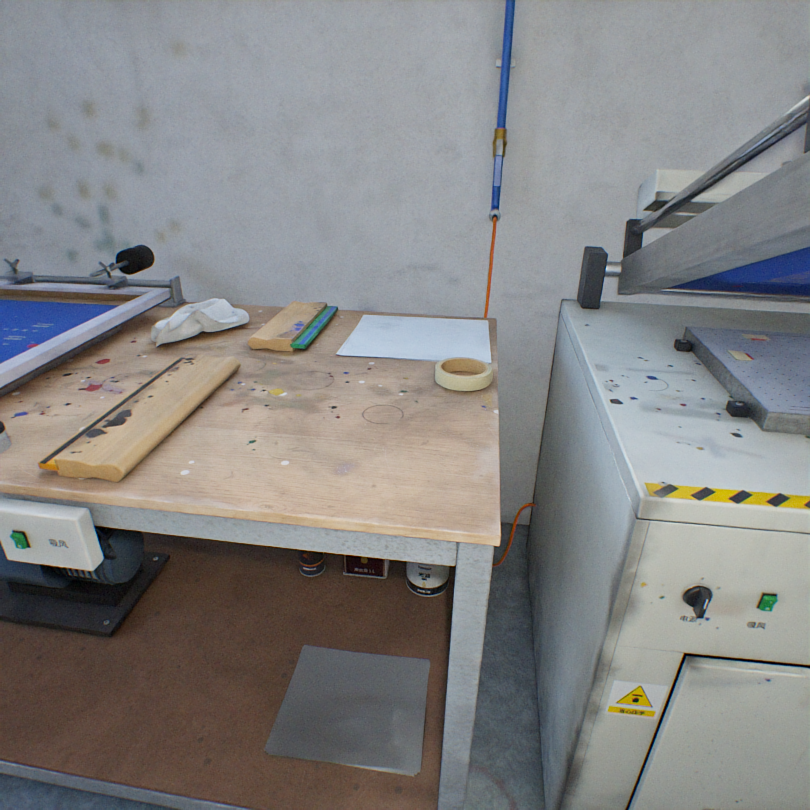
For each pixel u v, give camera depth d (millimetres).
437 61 1298
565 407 1137
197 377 883
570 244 1441
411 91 1334
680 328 1121
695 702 703
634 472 642
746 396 784
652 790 796
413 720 1059
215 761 983
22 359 847
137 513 649
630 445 697
